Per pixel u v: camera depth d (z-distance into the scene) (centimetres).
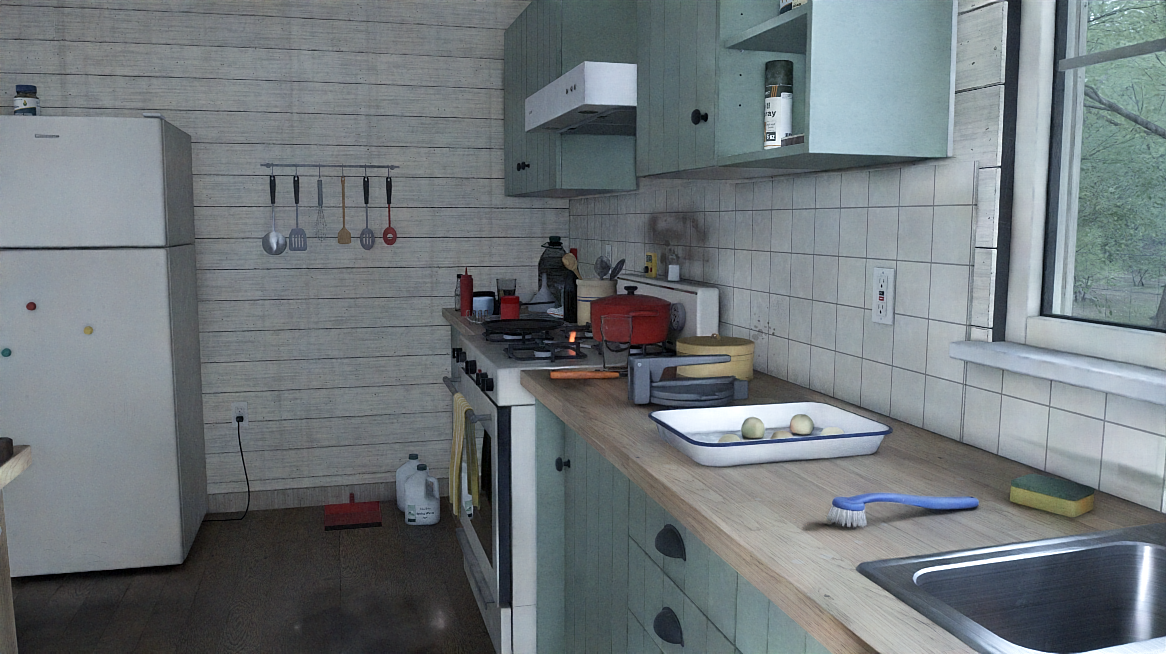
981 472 140.0
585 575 194.7
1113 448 126.7
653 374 189.0
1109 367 125.7
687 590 136.8
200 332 384.8
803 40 176.3
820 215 203.9
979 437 154.4
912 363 172.4
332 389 402.6
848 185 192.3
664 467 143.3
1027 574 104.0
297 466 402.2
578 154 317.9
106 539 314.2
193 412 358.5
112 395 309.6
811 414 172.9
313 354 398.5
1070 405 134.4
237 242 384.3
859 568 100.1
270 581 319.5
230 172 380.3
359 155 394.3
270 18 377.6
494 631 257.6
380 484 412.0
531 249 420.5
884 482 134.8
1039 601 104.7
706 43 191.6
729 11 185.0
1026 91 146.6
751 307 239.5
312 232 392.5
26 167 293.9
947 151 159.5
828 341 202.2
